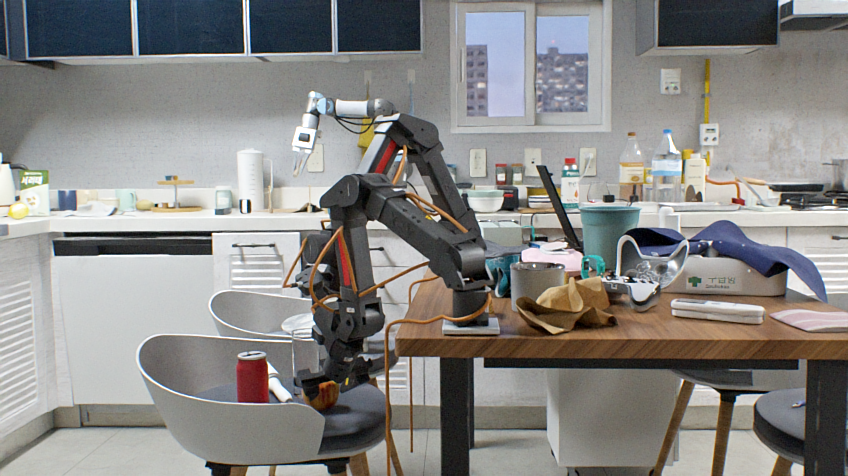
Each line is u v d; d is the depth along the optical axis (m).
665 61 3.390
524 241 2.771
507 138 3.446
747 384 1.996
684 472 2.580
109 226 2.942
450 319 1.305
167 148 3.508
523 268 1.443
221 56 3.123
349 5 3.086
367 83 3.445
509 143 3.447
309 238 1.611
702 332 1.289
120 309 2.934
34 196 3.019
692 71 3.389
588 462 2.479
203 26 3.116
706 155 3.360
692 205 2.920
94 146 3.520
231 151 3.498
